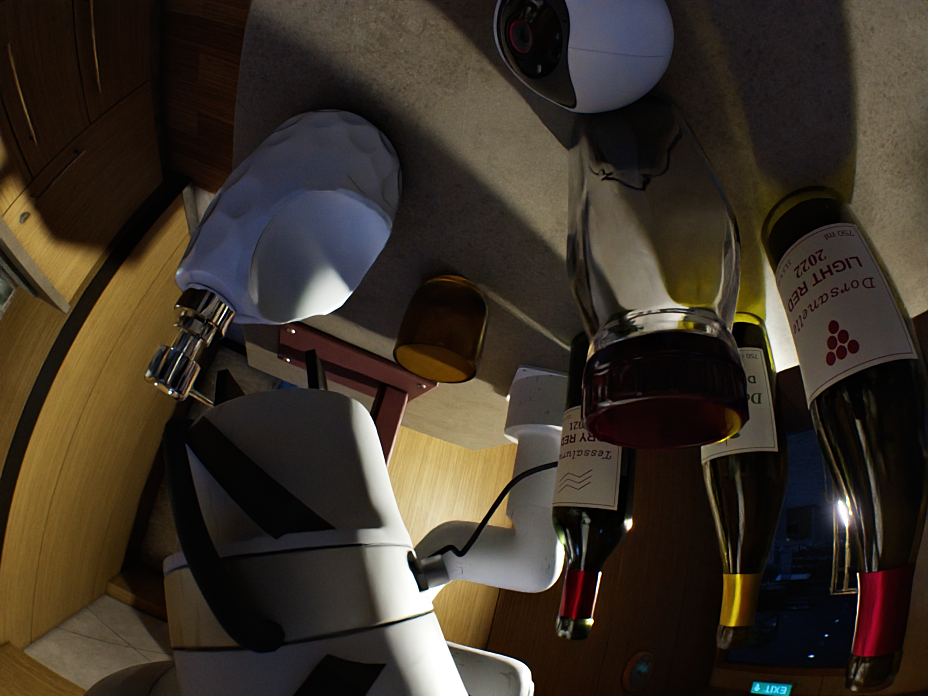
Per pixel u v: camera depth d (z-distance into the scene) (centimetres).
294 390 10.9
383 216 21.6
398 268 34.6
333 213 21.8
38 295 79.6
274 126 21.8
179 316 14.9
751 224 20.3
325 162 17.3
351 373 59.8
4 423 67.0
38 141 46.1
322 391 11.4
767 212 18.9
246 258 15.2
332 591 6.3
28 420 74.8
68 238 80.2
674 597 200.2
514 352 44.3
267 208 15.2
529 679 21.0
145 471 209.2
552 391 45.1
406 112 20.0
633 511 206.1
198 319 15.0
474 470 164.8
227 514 7.6
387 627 6.4
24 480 69.0
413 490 147.8
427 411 72.9
